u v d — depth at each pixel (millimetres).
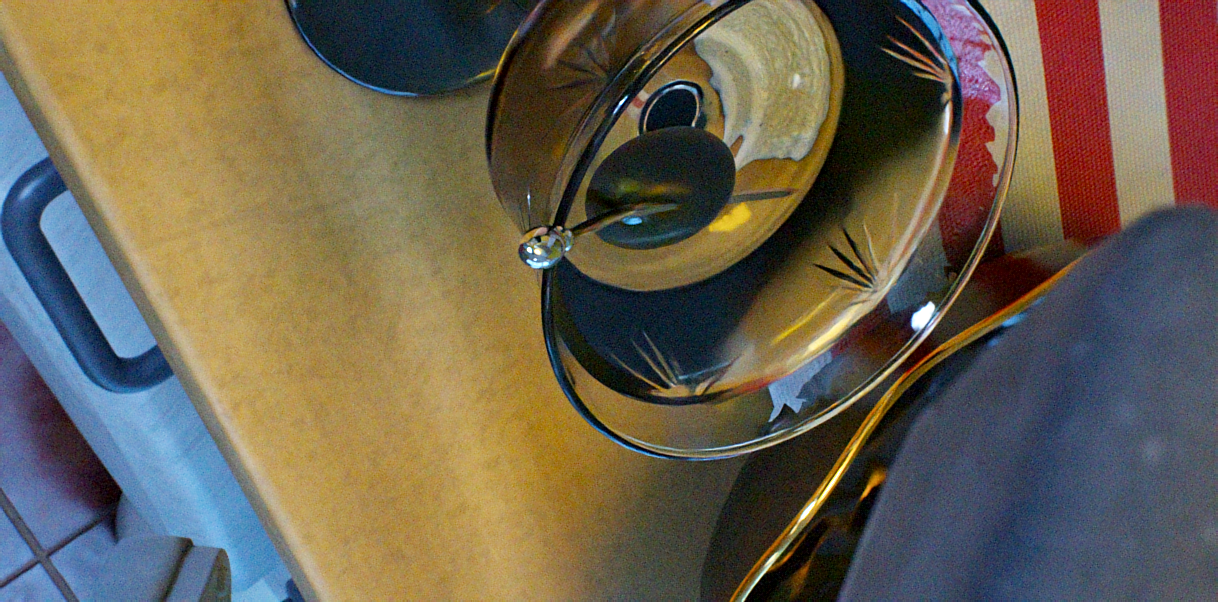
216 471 741
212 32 410
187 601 194
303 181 439
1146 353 57
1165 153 596
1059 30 545
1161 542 55
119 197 416
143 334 694
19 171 661
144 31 402
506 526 523
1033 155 564
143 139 413
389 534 502
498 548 525
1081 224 590
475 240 473
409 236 462
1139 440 56
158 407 709
